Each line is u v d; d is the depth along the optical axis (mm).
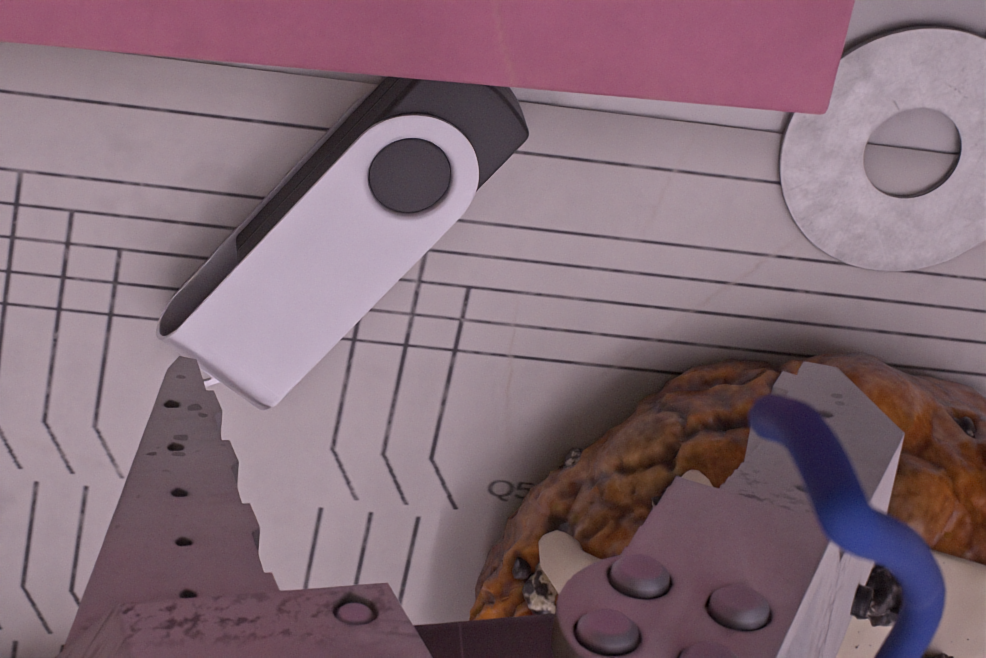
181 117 339
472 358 363
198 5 251
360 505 374
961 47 344
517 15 255
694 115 347
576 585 236
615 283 359
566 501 357
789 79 262
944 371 372
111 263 349
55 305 352
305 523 374
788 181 352
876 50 343
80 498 368
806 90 262
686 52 259
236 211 347
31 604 377
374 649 230
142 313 354
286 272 341
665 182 352
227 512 262
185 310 353
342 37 254
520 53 257
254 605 235
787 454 282
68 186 343
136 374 359
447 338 361
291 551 377
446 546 379
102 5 250
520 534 362
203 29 252
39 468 365
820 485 128
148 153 341
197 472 269
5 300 351
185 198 345
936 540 343
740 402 352
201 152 342
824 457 130
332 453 369
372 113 334
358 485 372
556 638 232
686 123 347
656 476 348
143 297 352
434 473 372
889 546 132
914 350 370
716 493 252
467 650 238
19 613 377
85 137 339
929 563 152
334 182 334
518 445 371
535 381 366
